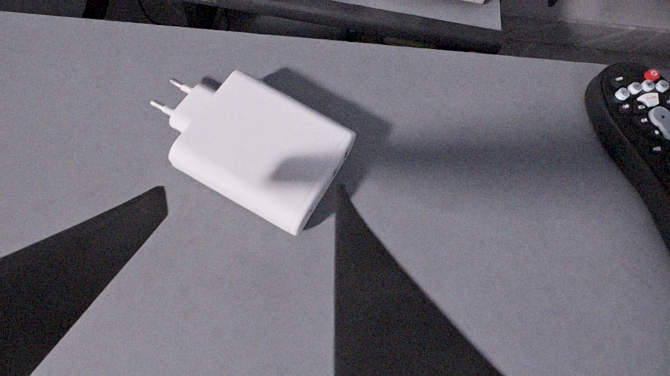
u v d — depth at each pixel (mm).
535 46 1328
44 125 232
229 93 227
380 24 626
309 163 218
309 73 268
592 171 269
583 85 295
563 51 1336
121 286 207
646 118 259
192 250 218
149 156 233
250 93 229
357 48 281
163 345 200
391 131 260
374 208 240
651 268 249
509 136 271
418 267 230
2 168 220
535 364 220
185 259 216
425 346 66
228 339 204
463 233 241
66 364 192
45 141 229
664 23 1273
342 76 271
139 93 247
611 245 251
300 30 1048
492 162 262
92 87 244
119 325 200
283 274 219
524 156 267
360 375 60
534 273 238
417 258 232
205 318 207
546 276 239
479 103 277
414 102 271
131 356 196
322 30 1058
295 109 229
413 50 286
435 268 232
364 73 274
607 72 275
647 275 247
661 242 257
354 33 1024
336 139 225
